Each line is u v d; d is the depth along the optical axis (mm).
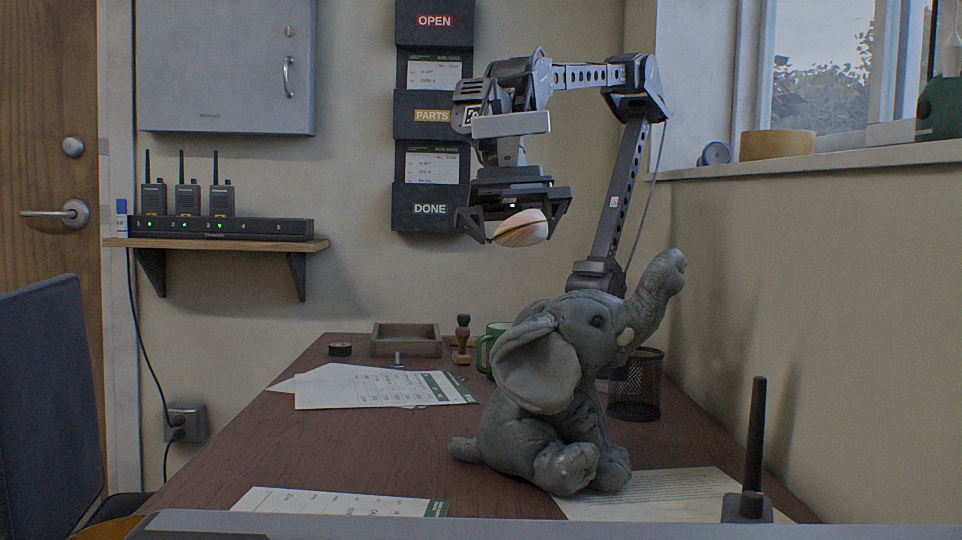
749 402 1023
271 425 1038
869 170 725
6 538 1045
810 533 238
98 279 2038
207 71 1895
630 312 826
